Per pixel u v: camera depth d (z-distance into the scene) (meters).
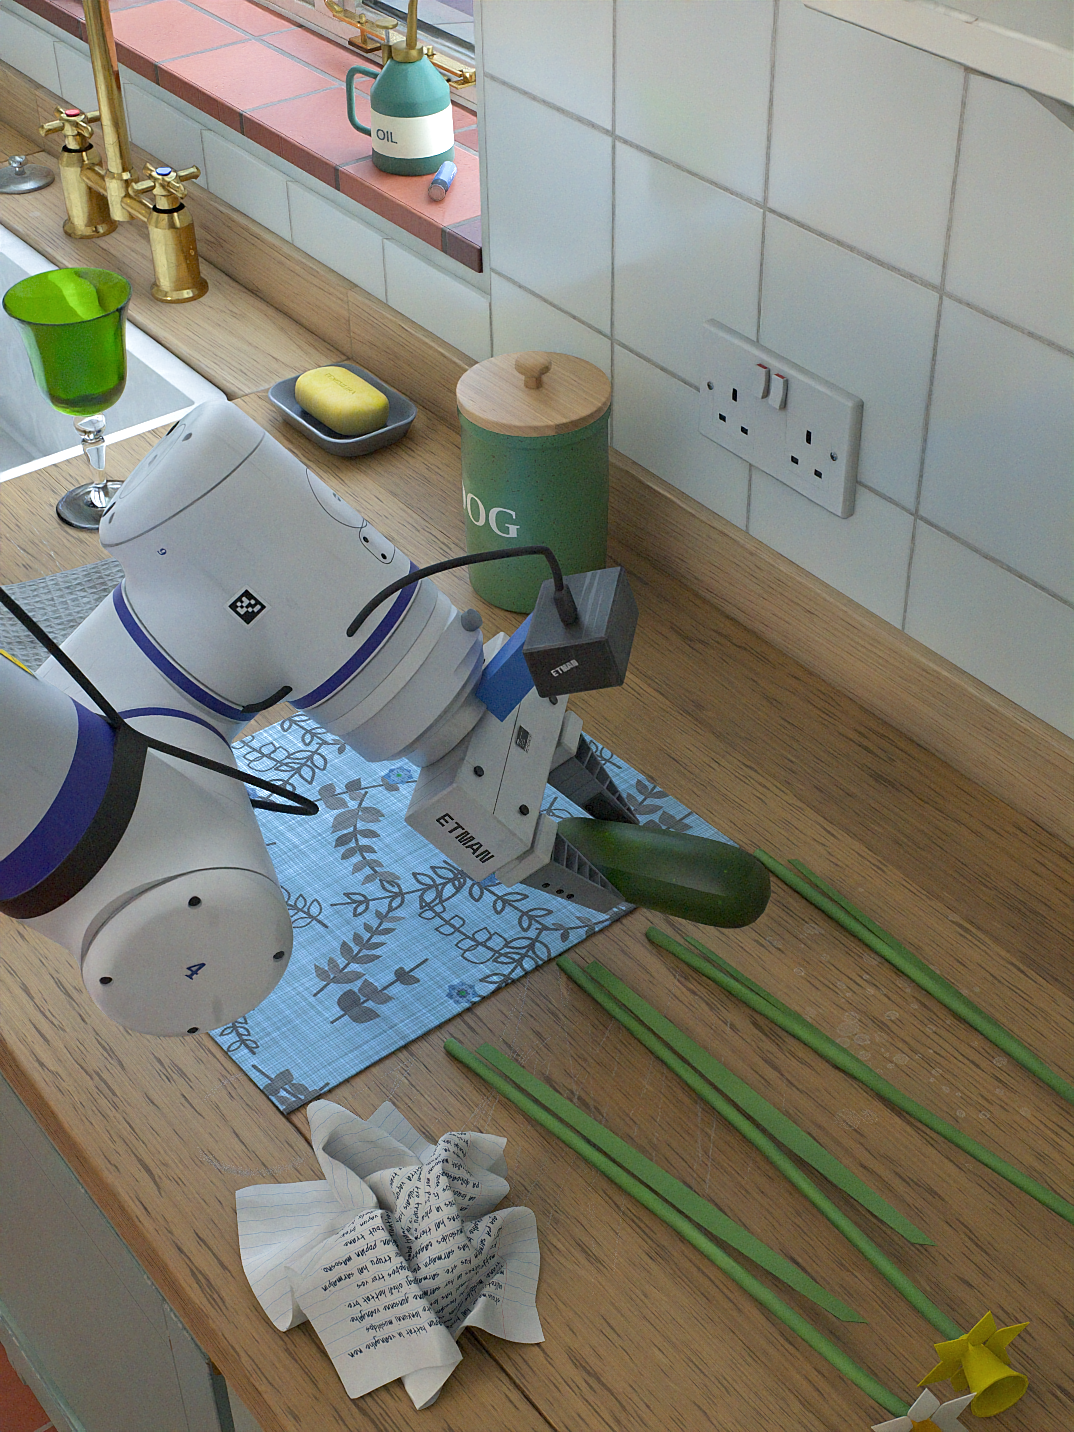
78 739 0.884
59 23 2.032
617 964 1.169
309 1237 0.993
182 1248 1.015
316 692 1.040
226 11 2.004
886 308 1.209
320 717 1.058
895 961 1.151
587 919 1.196
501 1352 0.964
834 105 1.178
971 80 1.087
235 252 1.871
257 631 1.018
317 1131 1.012
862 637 1.332
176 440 1.012
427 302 1.645
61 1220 1.430
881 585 1.313
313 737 1.338
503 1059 1.094
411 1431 0.931
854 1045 1.116
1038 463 1.156
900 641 1.306
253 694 1.044
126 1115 1.084
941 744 1.308
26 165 2.097
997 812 1.270
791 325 1.286
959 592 1.254
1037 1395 0.941
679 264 1.355
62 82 2.072
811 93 1.190
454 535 1.535
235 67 1.880
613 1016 1.127
